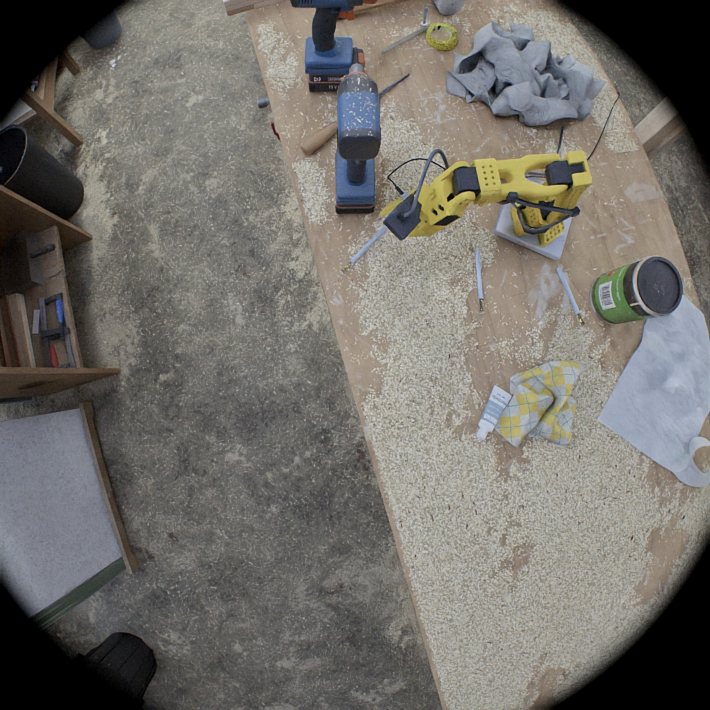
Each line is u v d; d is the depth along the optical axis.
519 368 0.687
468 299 0.693
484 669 0.657
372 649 1.506
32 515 1.149
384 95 0.713
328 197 0.703
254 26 0.723
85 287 1.585
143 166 1.612
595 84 0.662
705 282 1.584
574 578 0.665
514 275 0.695
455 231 0.697
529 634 0.657
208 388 1.563
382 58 0.718
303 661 1.503
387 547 1.530
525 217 0.619
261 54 0.719
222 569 1.525
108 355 1.570
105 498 1.476
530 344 0.689
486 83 0.683
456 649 0.657
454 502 0.671
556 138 0.709
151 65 1.640
